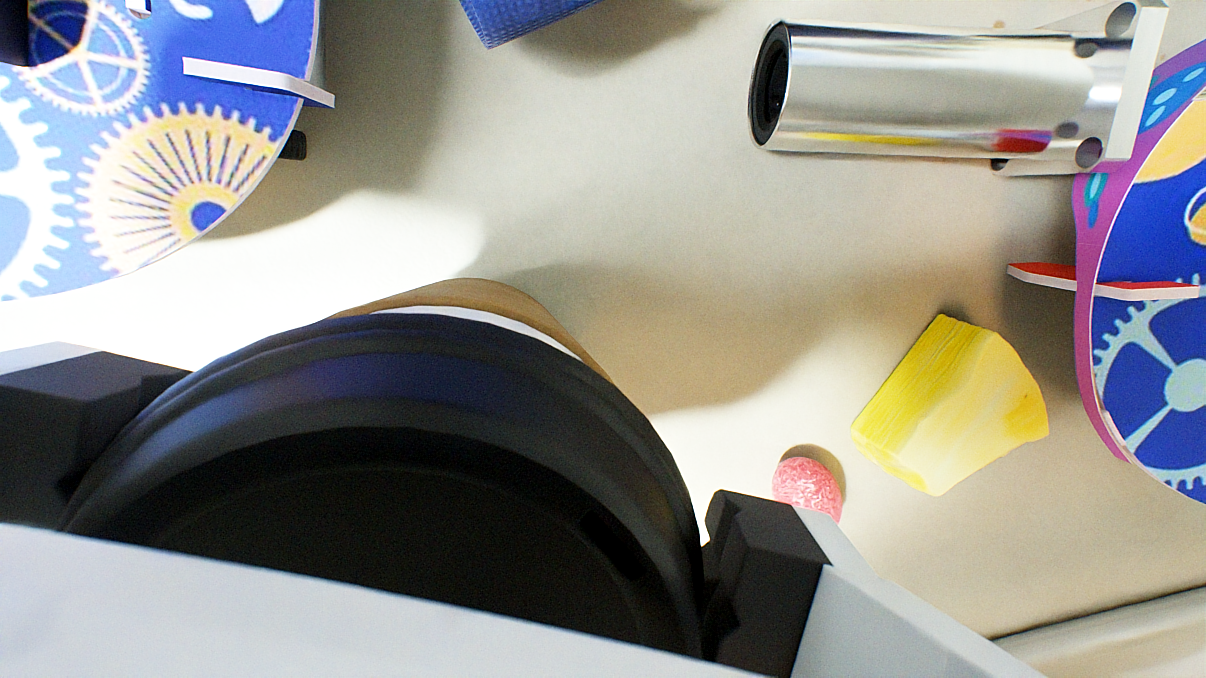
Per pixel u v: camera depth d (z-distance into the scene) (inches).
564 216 6.07
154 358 5.83
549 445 2.02
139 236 4.37
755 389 6.76
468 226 5.96
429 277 6.01
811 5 5.99
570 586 2.18
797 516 2.97
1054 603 7.92
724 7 5.88
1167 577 8.06
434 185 5.84
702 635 2.84
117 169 4.27
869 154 6.38
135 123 4.23
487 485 1.97
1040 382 7.23
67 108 4.16
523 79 5.76
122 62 4.15
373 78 5.58
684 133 6.07
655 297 6.38
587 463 2.07
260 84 4.02
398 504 2.05
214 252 5.71
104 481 2.11
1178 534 7.94
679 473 2.70
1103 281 5.52
